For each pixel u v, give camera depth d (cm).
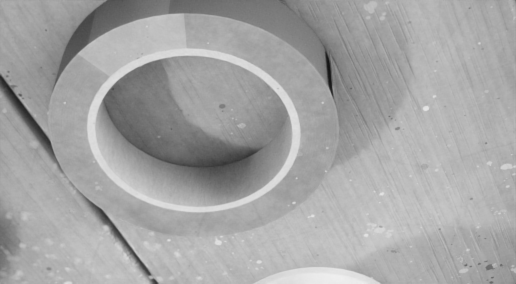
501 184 42.5
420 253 45.4
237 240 44.8
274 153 39.9
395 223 44.1
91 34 35.1
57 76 36.5
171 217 40.2
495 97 39.4
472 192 42.8
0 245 45.0
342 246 45.1
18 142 41.0
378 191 42.8
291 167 38.4
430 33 37.4
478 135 40.7
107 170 38.5
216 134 40.7
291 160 38.2
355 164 41.8
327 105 36.4
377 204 43.3
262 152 40.8
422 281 46.6
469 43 37.7
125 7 35.0
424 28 37.2
